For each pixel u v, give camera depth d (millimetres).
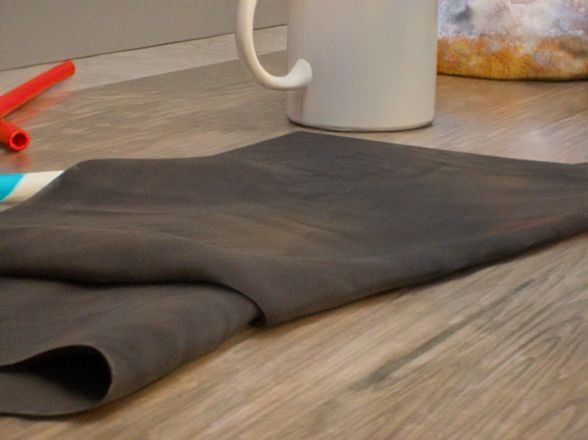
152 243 429
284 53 1018
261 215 538
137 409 351
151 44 1059
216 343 385
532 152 677
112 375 340
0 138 668
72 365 378
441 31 925
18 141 669
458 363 388
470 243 477
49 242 445
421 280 453
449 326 419
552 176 615
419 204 560
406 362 388
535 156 668
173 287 419
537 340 408
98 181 565
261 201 563
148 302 402
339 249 493
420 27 717
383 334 411
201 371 378
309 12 715
